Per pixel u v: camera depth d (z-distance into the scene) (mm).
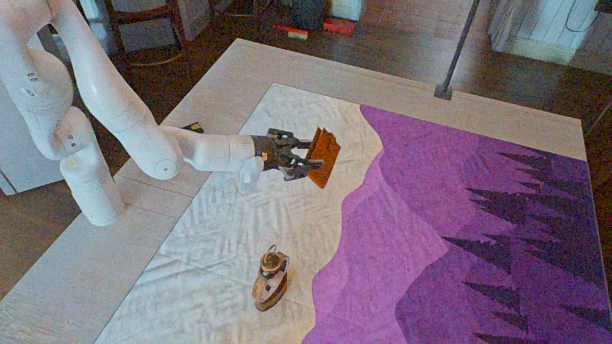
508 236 1115
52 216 2119
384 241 1086
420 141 1346
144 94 2795
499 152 1329
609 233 1901
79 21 577
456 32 3532
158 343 890
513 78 3118
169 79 2918
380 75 1581
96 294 957
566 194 1224
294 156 870
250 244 1061
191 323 921
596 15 2978
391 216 1141
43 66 631
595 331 954
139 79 2901
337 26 3405
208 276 997
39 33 1803
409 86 1543
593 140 2337
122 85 644
